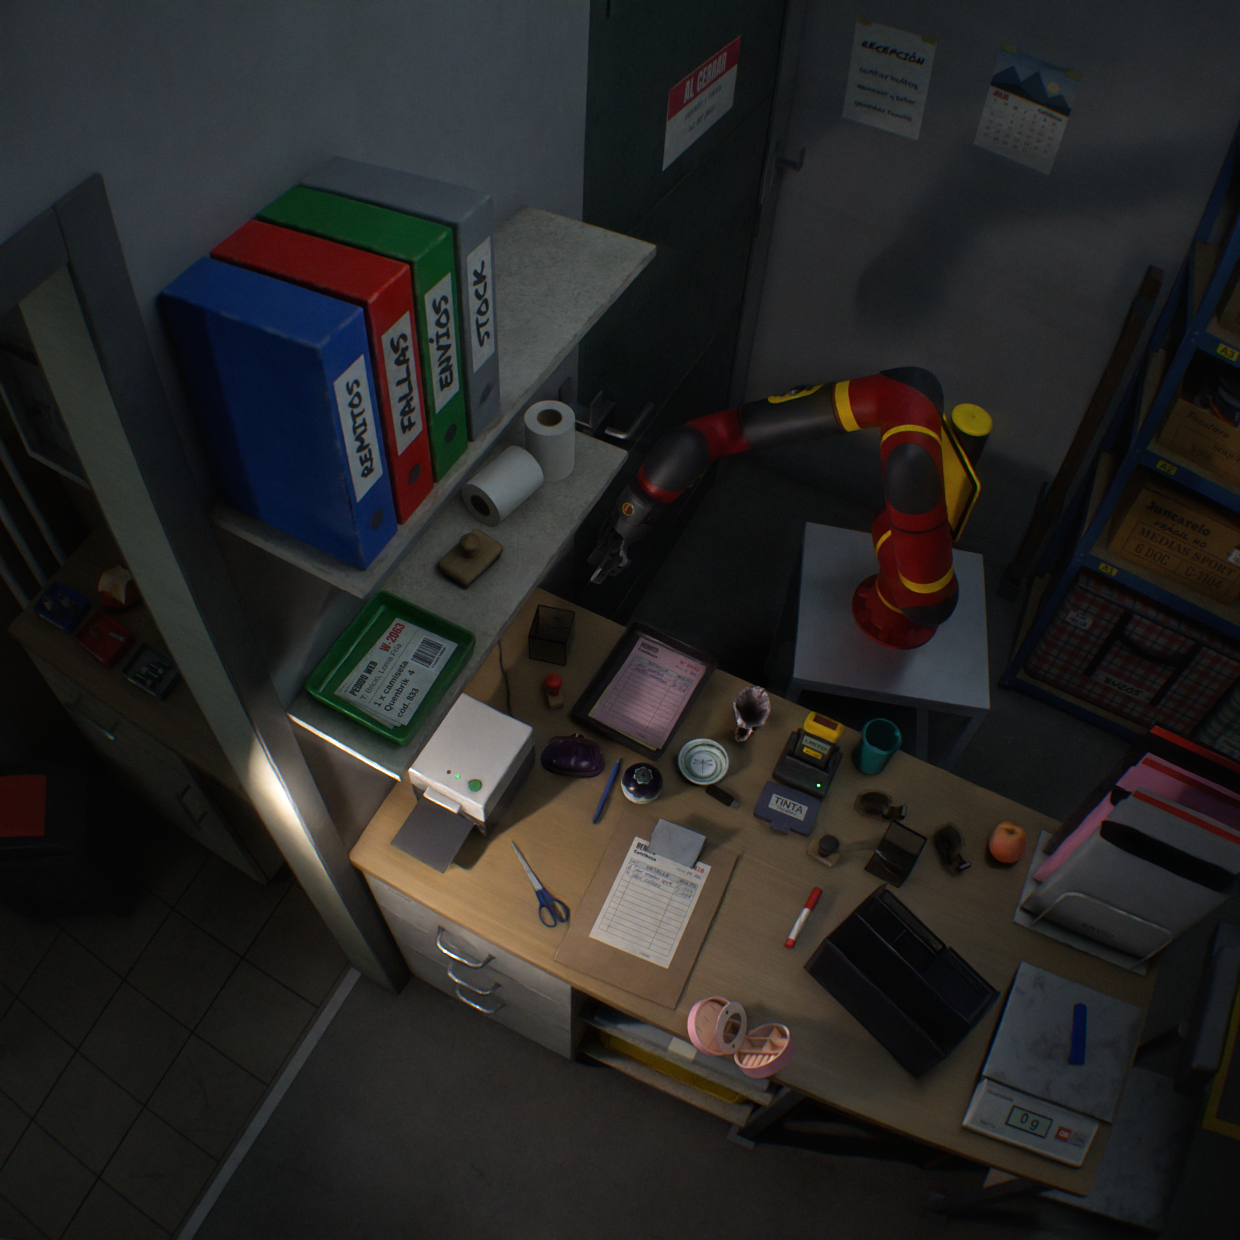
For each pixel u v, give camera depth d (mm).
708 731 1992
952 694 2196
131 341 835
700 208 2182
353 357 844
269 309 820
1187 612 2458
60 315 794
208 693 1328
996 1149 1510
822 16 2248
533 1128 2231
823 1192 2151
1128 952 1693
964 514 1866
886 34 2205
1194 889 1456
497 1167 2165
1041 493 2957
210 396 924
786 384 3226
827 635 2274
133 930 2436
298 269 855
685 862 1821
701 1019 1607
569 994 1777
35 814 2100
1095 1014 1596
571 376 1901
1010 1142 1497
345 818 1739
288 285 841
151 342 873
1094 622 2699
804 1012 1667
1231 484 2151
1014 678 2987
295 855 1781
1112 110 2050
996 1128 1508
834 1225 2099
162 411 916
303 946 2464
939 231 2561
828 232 2738
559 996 1824
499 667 2055
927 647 2267
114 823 2614
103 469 977
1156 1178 2039
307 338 798
